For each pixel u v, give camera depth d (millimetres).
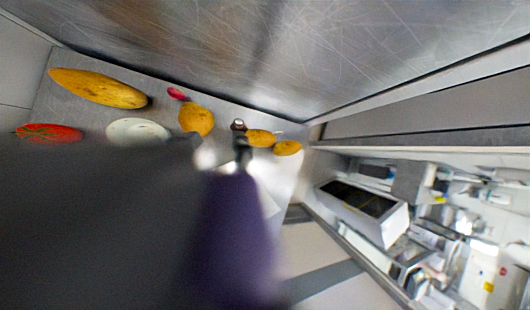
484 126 484
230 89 272
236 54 164
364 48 125
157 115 270
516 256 1696
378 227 899
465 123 526
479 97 513
